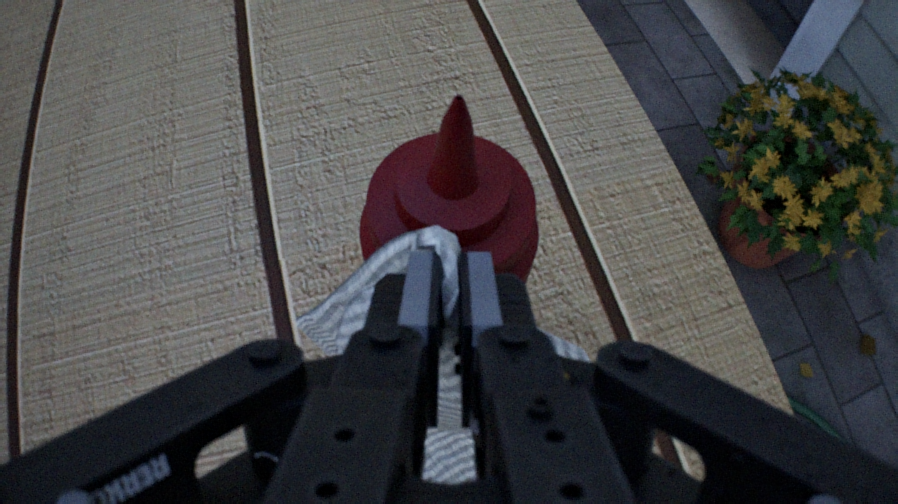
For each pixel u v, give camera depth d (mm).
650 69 1489
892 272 1142
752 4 1668
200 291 336
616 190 379
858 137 888
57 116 396
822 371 1121
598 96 415
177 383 82
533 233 184
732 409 77
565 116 405
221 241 352
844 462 64
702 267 355
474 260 129
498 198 160
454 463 293
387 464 61
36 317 322
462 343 108
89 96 405
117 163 376
